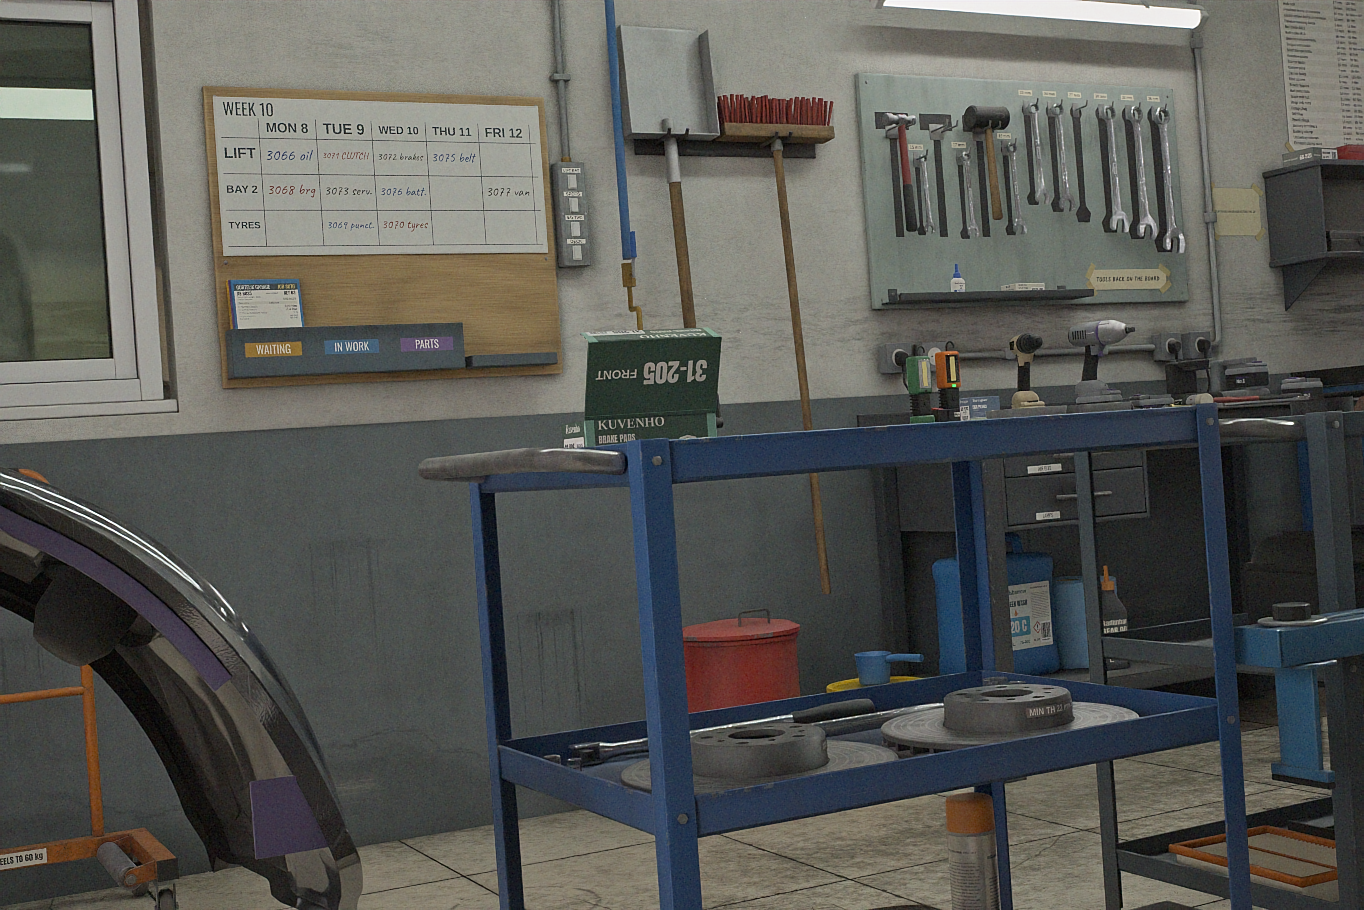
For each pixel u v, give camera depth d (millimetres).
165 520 3861
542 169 4300
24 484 1521
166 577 1544
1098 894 3156
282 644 3971
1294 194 5348
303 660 3992
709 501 4496
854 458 1788
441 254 4170
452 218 4181
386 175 4109
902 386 4790
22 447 3727
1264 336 5431
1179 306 5271
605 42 4410
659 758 1677
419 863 3816
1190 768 4251
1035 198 4955
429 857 3876
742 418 4550
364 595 4065
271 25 4015
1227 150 5388
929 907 3155
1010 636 4261
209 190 3925
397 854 3924
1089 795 4024
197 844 3866
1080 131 5094
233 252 3935
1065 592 4626
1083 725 2015
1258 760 4287
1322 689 5321
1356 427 2178
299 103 4018
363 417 4082
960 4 4775
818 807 1753
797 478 4621
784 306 4625
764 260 4602
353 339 3994
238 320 3911
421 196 4147
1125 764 4365
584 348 4352
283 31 4027
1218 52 5386
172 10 3911
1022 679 2373
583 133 4372
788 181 4645
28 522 1507
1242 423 2165
